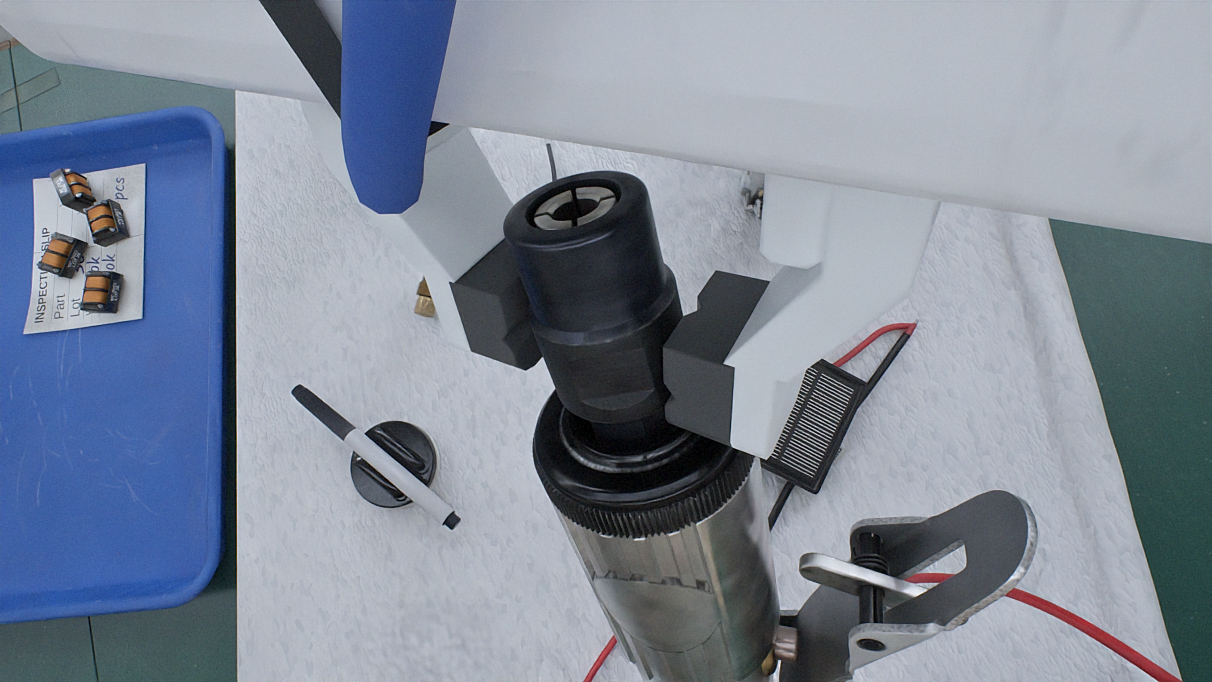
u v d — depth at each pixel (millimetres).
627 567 104
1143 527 380
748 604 116
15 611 409
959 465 365
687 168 417
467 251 96
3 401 467
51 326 472
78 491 448
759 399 76
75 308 474
